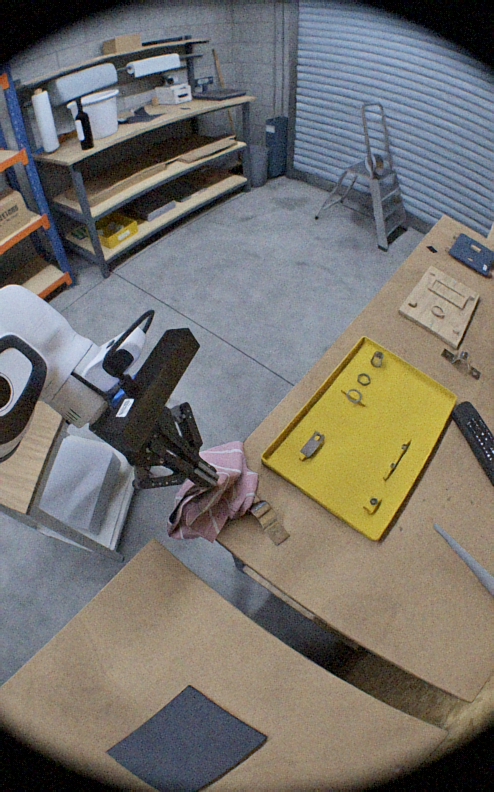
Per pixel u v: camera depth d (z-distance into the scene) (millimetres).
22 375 306
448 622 423
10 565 1268
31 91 1336
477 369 670
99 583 1262
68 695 367
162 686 393
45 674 383
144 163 2086
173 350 335
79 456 1289
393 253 2307
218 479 490
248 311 1997
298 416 614
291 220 2506
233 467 552
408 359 684
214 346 1871
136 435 302
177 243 2370
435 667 384
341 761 310
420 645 409
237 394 1718
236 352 1847
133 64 1568
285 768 310
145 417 310
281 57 2001
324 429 605
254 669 410
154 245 2372
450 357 684
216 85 2355
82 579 1266
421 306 747
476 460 565
